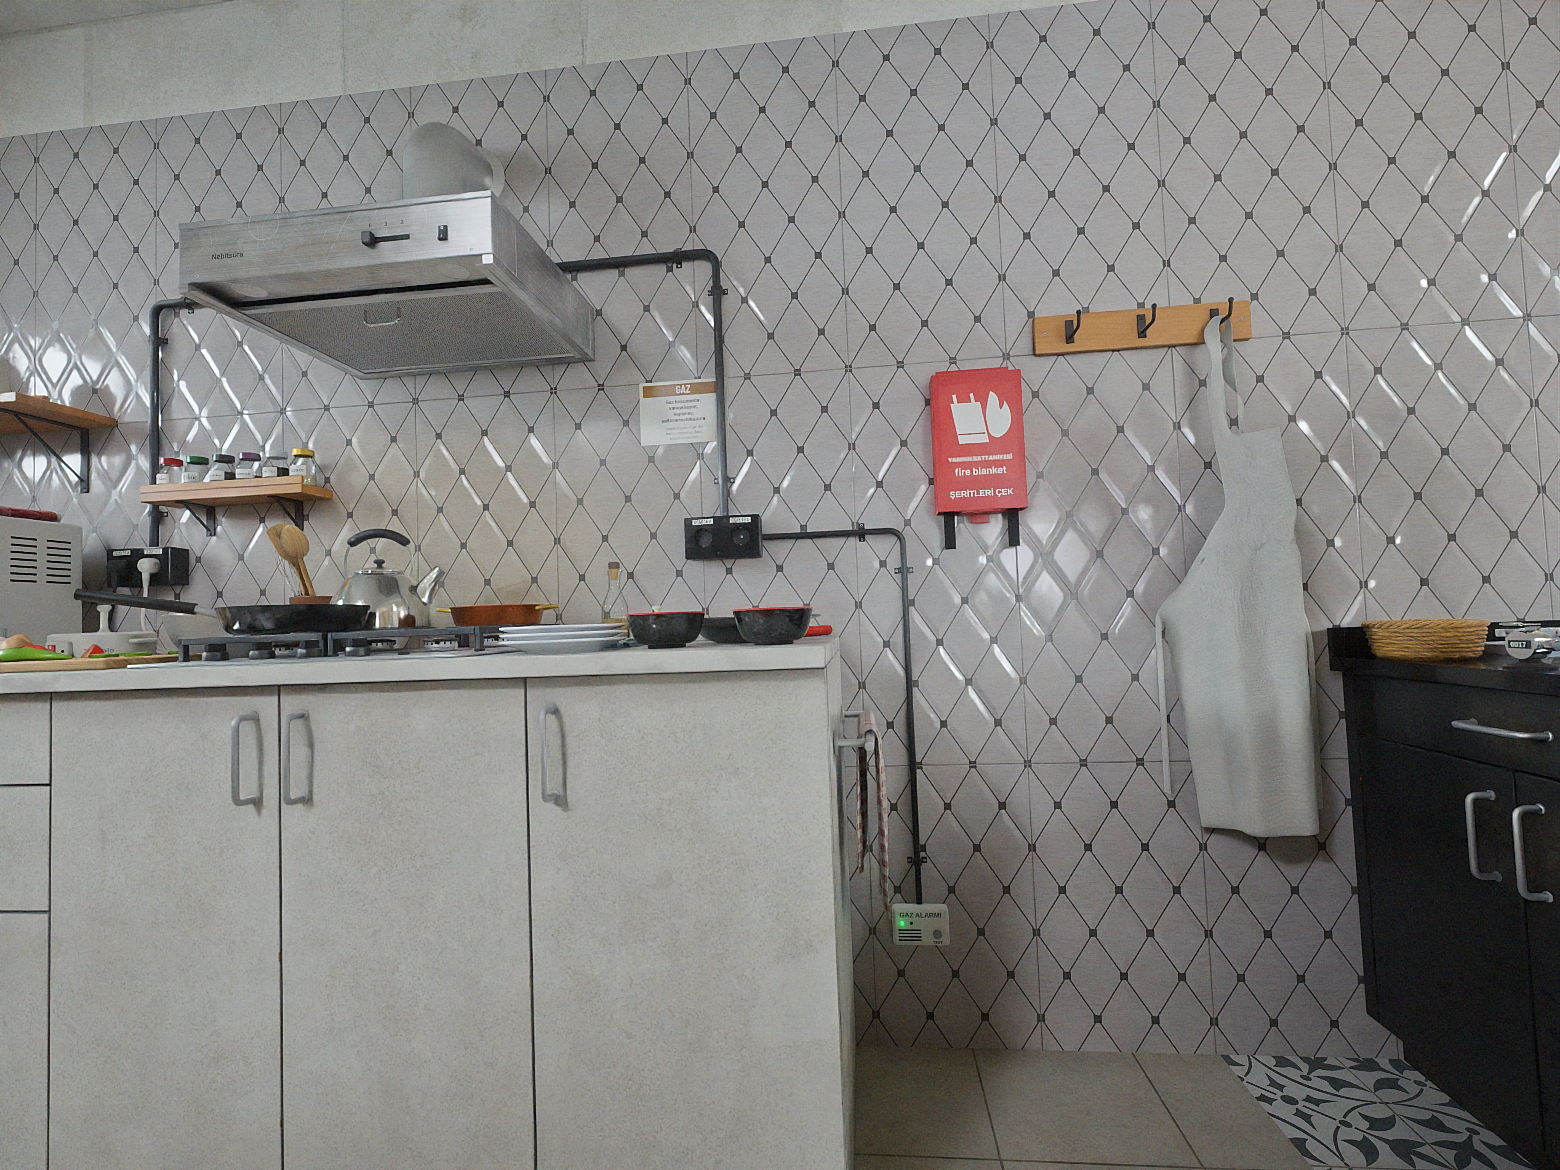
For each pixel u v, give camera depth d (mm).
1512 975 1110
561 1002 1034
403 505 1724
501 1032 1042
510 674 1030
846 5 1668
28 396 1624
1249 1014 1478
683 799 1026
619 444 1672
